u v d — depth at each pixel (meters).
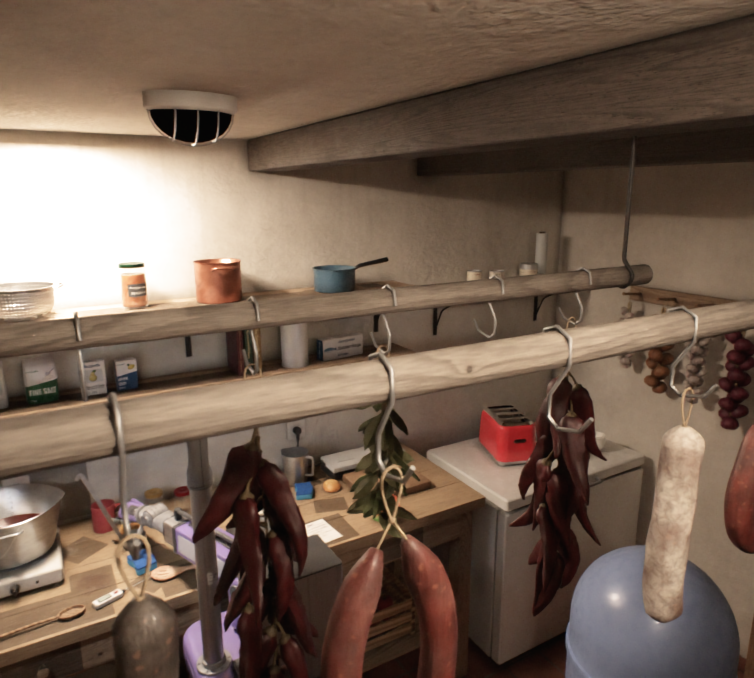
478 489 2.641
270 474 0.745
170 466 2.433
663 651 1.558
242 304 0.691
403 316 2.871
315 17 0.730
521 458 2.802
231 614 0.804
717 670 1.560
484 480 2.659
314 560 1.463
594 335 0.552
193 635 1.653
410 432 3.031
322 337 2.671
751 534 0.749
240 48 0.882
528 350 0.509
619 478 2.851
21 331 0.578
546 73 0.997
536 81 1.018
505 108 1.089
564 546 1.112
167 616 0.377
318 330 2.654
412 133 1.353
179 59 0.953
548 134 1.009
